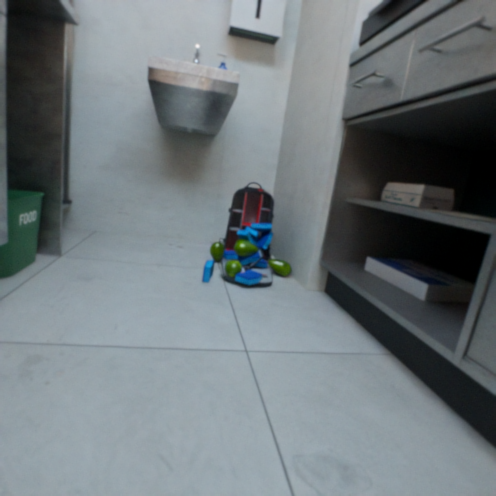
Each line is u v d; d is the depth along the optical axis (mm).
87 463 446
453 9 683
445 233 1343
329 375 742
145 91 1702
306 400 645
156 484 431
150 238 1831
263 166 1902
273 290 1263
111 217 1824
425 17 756
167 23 1644
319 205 1263
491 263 570
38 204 1143
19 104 1161
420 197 972
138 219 1852
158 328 848
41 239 1283
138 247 1608
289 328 955
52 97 1173
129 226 1853
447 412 662
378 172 1227
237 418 572
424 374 759
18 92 1151
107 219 1823
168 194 1848
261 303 1116
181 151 1805
